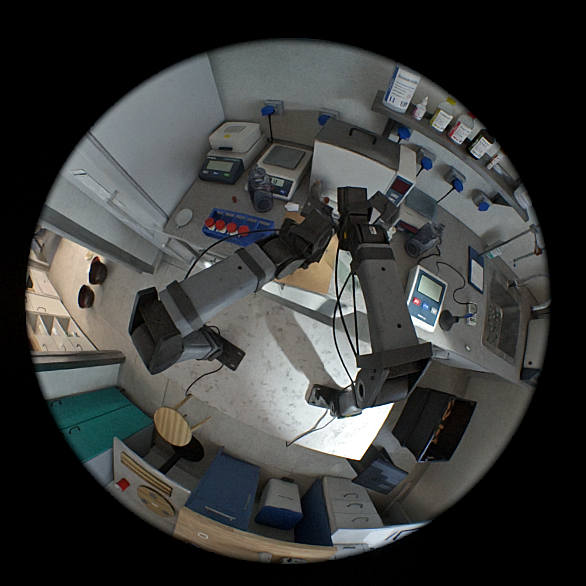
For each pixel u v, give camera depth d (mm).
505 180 330
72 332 1346
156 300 228
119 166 372
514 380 573
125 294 1609
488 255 676
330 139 452
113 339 1535
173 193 699
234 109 637
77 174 329
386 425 1396
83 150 211
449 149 357
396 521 907
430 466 1181
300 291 1002
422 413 1137
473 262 675
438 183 626
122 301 1598
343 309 989
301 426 585
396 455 1330
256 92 517
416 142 500
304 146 787
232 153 682
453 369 1452
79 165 270
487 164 321
